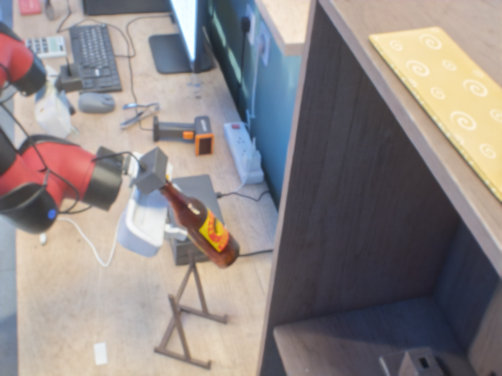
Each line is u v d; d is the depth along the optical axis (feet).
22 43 4.772
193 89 6.645
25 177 3.233
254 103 6.540
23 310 4.538
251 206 5.527
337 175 2.728
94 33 7.064
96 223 5.195
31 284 4.703
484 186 1.495
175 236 3.940
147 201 3.899
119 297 4.709
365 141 2.657
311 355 3.131
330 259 3.050
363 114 2.565
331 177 2.725
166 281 4.860
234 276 4.966
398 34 1.921
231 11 7.037
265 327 3.238
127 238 3.720
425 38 1.919
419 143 1.634
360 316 3.329
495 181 1.482
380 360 3.120
